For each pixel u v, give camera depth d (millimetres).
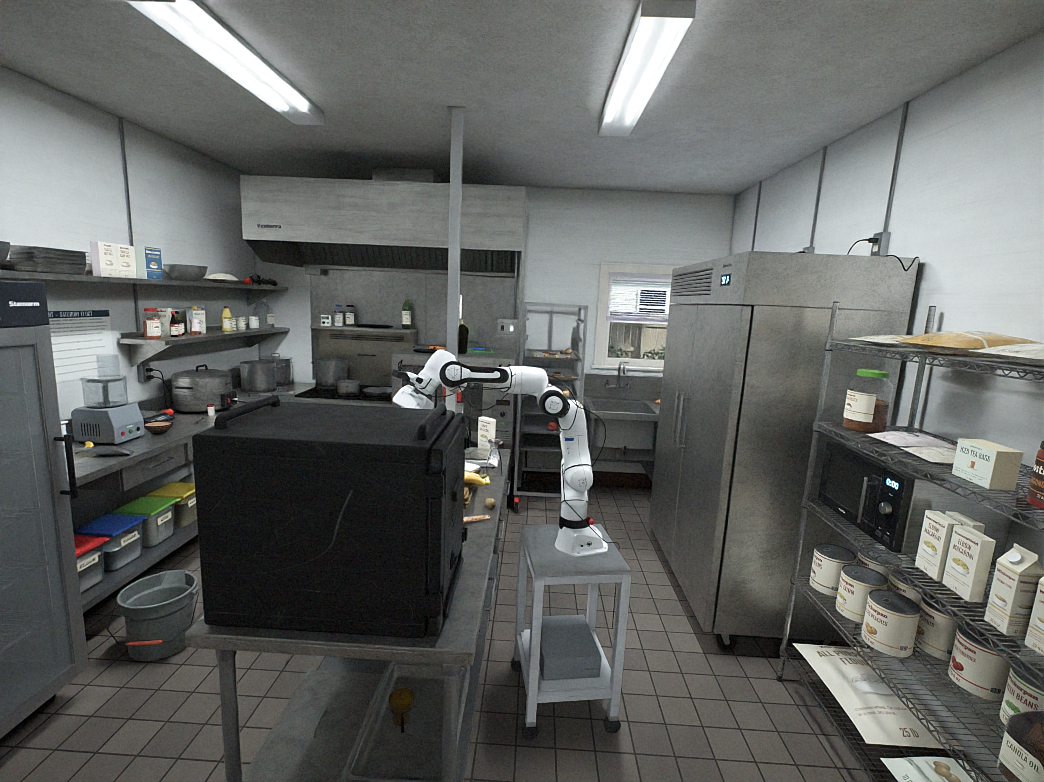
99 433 2772
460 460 1543
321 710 1873
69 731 2032
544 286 4743
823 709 2322
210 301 4175
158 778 1855
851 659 2254
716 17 1803
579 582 1986
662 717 2235
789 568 2545
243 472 1252
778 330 2346
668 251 4650
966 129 2091
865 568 2131
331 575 1292
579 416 2038
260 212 3663
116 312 3247
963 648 1701
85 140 2967
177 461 2992
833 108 2552
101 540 2583
